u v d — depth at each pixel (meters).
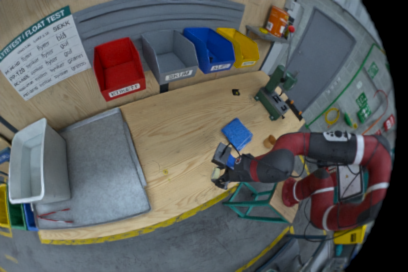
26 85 0.374
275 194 0.561
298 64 1.568
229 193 1.276
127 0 0.331
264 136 0.656
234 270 0.737
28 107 0.463
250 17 0.523
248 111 0.749
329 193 0.201
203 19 0.493
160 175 0.565
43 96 0.479
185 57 0.504
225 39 0.476
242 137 0.638
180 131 0.679
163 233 1.075
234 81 0.895
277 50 1.740
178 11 0.432
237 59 0.521
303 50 1.316
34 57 0.316
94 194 0.503
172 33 0.508
